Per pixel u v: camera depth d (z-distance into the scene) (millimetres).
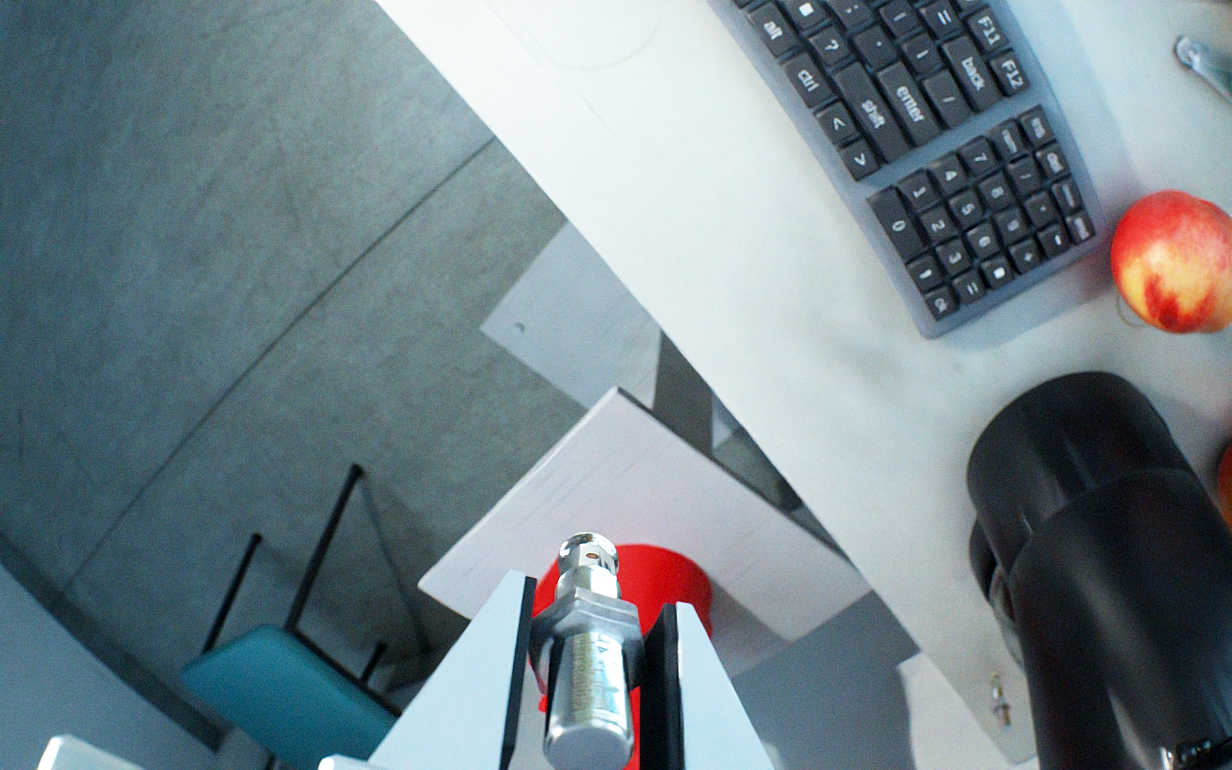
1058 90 339
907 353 433
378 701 1253
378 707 1236
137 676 2152
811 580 713
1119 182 359
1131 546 292
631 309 1258
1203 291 302
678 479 663
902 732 831
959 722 783
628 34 357
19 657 1771
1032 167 342
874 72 337
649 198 402
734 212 401
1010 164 347
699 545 702
